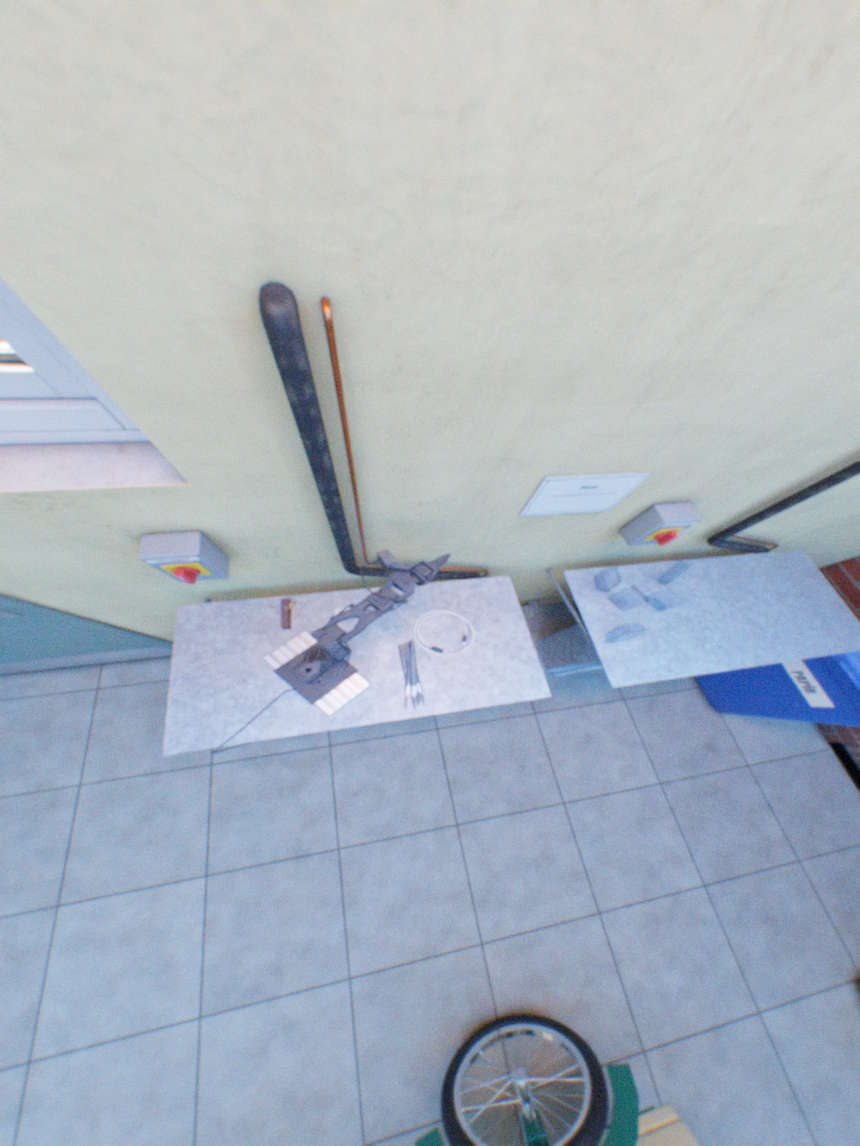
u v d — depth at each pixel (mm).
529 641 1028
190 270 309
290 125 240
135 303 326
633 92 247
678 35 227
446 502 742
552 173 281
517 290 361
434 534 881
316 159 257
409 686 926
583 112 252
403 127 248
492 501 764
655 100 252
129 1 192
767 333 450
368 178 269
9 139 230
